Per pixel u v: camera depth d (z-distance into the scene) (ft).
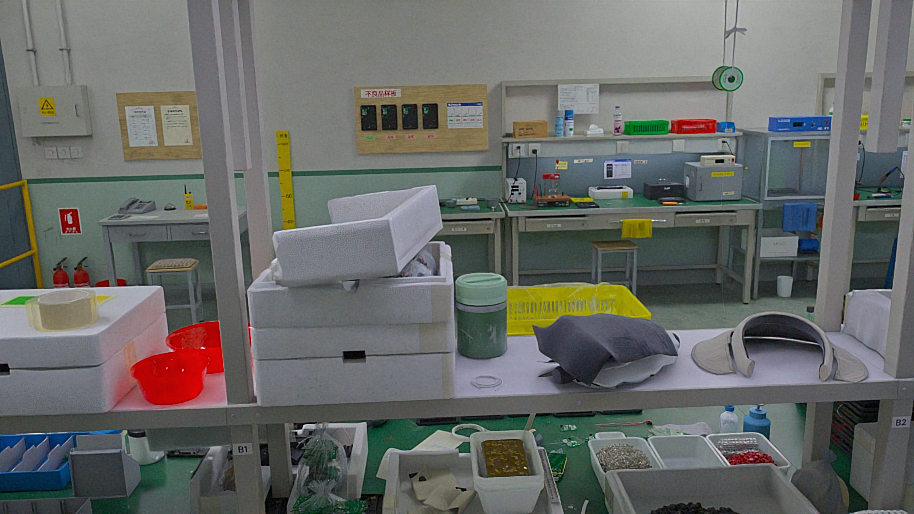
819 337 4.629
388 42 18.413
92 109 18.479
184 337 16.766
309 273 3.999
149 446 5.524
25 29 17.871
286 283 4.037
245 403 4.352
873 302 4.988
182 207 19.014
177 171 18.907
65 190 18.896
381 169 19.110
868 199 17.778
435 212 4.877
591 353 4.221
